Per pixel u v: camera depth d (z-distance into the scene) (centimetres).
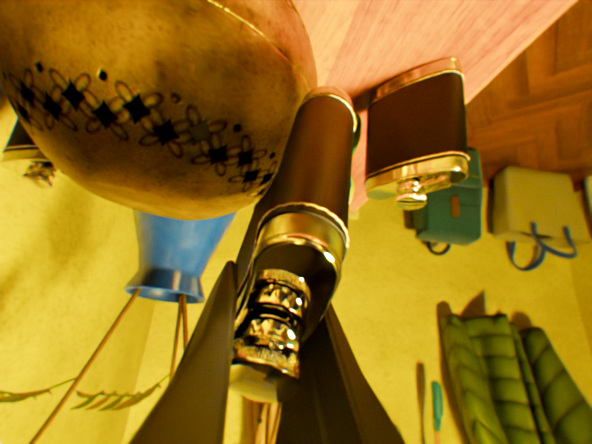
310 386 10.3
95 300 74.7
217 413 7.0
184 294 33.6
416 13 24.1
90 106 15.3
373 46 26.7
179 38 14.6
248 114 16.5
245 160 28.9
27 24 15.1
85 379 78.1
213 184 18.1
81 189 58.4
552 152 175.8
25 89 21.5
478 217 164.8
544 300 186.7
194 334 10.3
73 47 14.6
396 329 167.9
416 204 25.6
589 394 175.1
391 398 157.8
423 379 162.9
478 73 28.1
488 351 159.7
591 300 183.9
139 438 6.1
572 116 153.8
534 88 141.4
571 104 147.9
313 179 9.6
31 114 16.8
